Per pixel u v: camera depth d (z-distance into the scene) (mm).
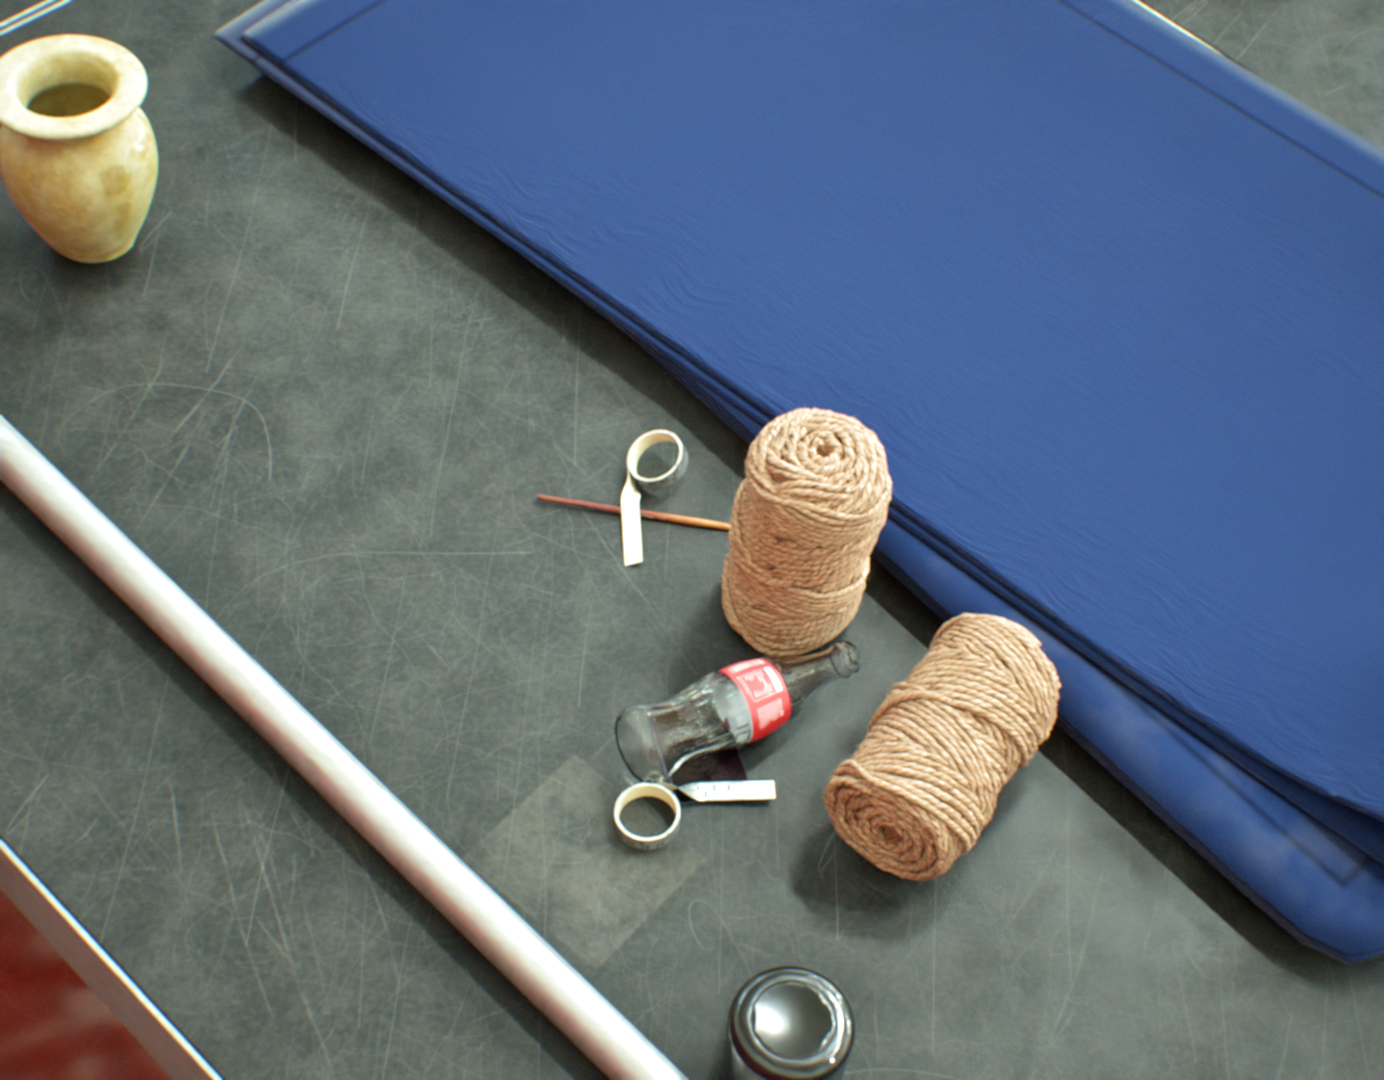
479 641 1501
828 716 1489
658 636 1516
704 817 1433
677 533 1572
